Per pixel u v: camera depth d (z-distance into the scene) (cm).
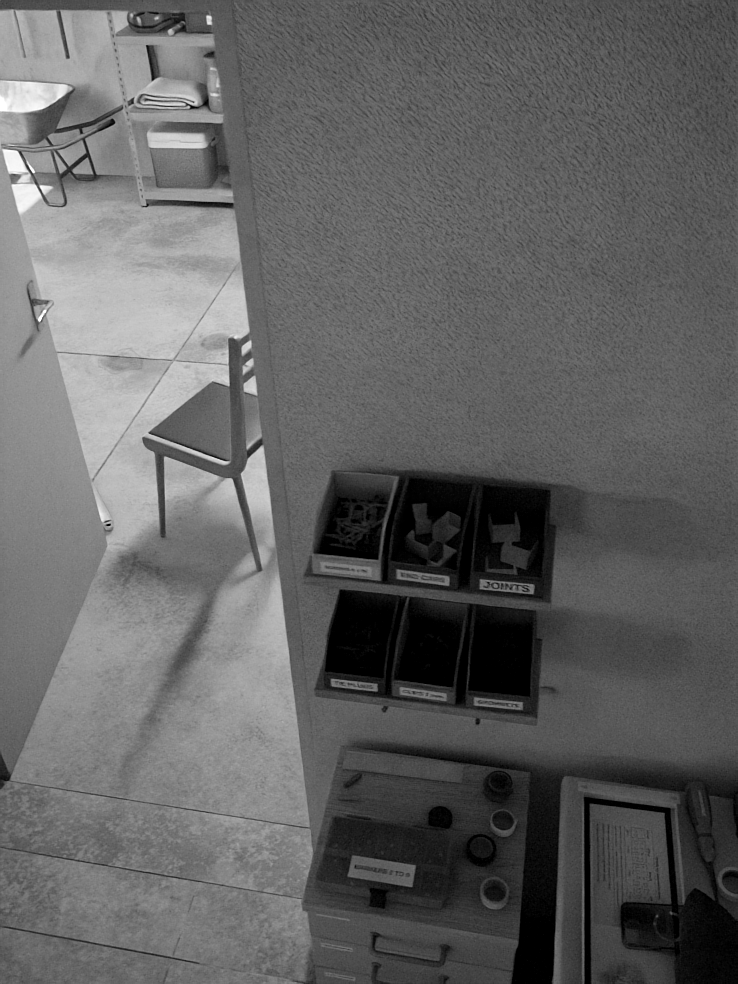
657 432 138.9
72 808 265.8
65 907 243.3
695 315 126.8
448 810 180.5
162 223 585.2
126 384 440.2
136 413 420.9
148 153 638.8
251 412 337.4
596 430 140.6
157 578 337.7
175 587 333.8
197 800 266.5
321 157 123.3
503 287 129.5
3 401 265.3
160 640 314.4
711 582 154.1
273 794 267.2
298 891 244.6
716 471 141.0
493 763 193.7
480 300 131.4
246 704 292.4
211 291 511.2
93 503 335.9
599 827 173.7
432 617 167.6
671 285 124.9
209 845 255.6
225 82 119.7
